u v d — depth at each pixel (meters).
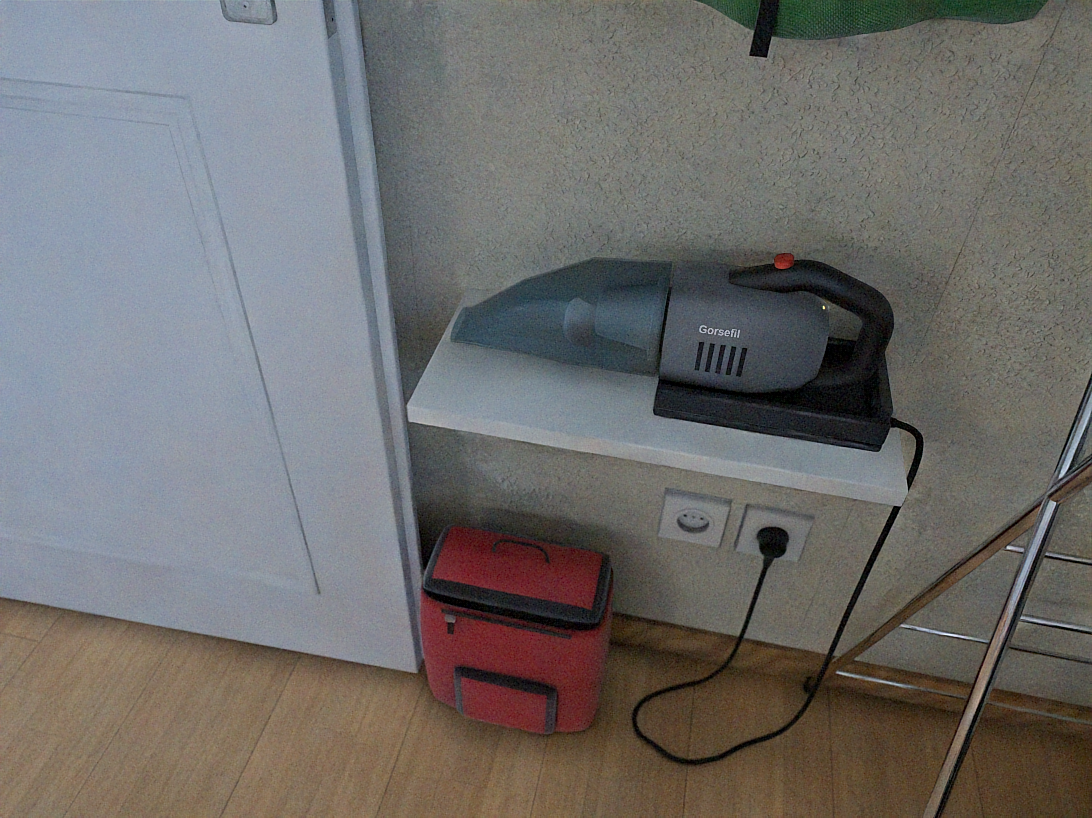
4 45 0.651
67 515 1.086
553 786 1.087
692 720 1.161
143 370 0.872
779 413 0.708
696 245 0.798
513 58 0.718
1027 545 0.585
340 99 0.641
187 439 0.936
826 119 0.695
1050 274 0.741
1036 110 0.655
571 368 0.790
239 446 0.927
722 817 1.064
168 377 0.873
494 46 0.715
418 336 0.952
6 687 1.170
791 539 1.022
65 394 0.922
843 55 0.659
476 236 0.846
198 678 1.188
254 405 0.873
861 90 0.674
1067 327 0.771
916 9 0.563
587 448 0.729
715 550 1.085
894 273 0.773
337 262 0.733
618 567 1.153
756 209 0.761
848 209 0.742
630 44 0.689
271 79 0.629
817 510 0.997
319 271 0.743
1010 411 0.845
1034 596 1.013
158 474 0.990
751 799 1.082
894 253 0.760
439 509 1.154
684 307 0.687
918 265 0.763
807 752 1.131
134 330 0.835
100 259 0.781
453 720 1.152
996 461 0.891
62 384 0.912
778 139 0.714
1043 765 1.127
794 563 1.069
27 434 0.984
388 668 1.208
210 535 1.056
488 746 1.125
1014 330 0.785
